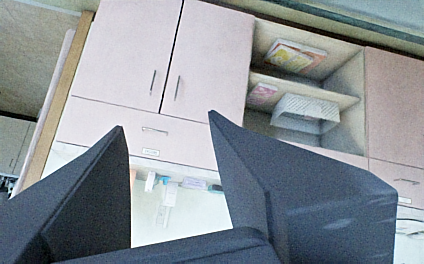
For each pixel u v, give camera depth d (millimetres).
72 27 1939
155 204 1533
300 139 1789
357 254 55
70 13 1802
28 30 2046
